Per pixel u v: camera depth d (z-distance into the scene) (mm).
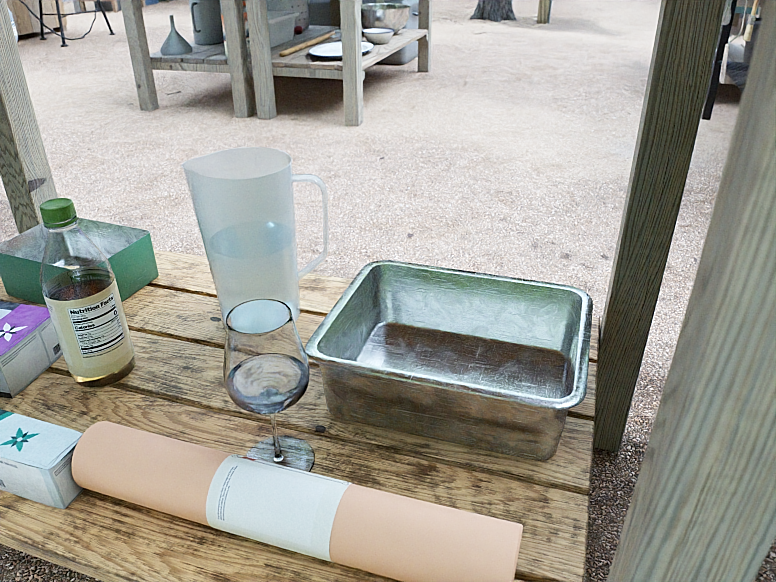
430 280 908
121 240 1095
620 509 922
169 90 3322
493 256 1628
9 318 856
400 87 3306
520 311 886
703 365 285
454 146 2425
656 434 364
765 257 251
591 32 5026
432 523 552
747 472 305
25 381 827
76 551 610
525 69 3712
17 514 648
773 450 294
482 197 1975
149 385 836
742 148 265
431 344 911
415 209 1896
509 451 716
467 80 3448
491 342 914
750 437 295
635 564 362
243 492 590
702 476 315
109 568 594
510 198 1967
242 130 2641
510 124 2688
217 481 600
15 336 818
